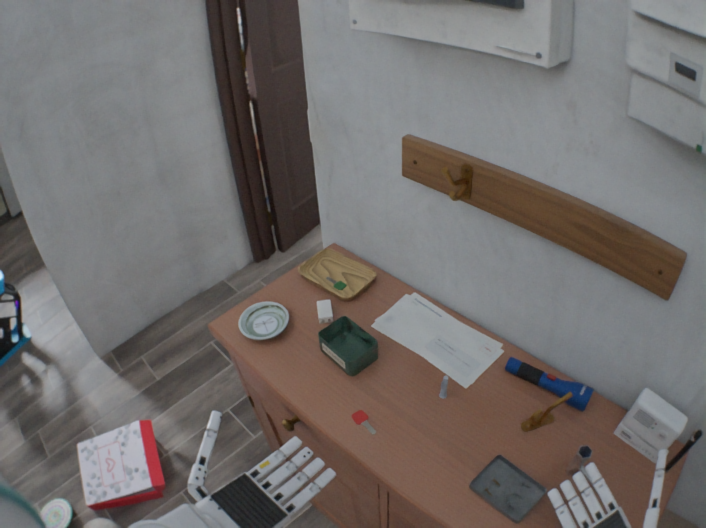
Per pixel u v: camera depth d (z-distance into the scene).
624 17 0.378
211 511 0.419
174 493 1.365
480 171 0.643
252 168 2.050
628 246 0.522
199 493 0.438
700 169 0.406
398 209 0.843
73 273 1.591
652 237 0.495
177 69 1.567
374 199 0.877
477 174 0.650
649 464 0.563
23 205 1.284
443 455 0.634
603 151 0.506
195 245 2.034
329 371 0.766
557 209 0.580
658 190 0.470
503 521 0.540
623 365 0.637
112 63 1.340
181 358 1.860
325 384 0.745
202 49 1.603
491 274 0.760
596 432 0.633
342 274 0.951
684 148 0.412
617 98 0.452
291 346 0.811
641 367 0.609
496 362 0.764
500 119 0.594
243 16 1.595
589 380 0.708
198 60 1.617
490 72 0.563
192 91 1.672
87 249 1.608
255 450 1.525
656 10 0.291
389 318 0.854
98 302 1.743
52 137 1.281
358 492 0.811
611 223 0.527
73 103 1.289
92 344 1.788
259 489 0.467
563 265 0.644
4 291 1.700
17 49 0.985
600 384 0.693
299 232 2.449
